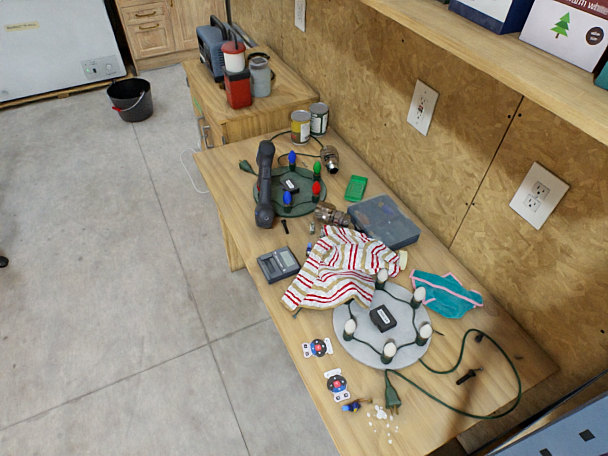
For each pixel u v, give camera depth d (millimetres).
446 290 1031
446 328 980
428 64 985
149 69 3541
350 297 933
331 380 884
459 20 651
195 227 2227
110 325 1803
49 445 1455
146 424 1513
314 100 1592
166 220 2263
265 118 1552
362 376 896
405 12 673
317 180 1329
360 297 956
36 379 1626
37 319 1818
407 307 1007
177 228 2221
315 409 1559
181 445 1464
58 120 2979
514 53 564
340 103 1460
